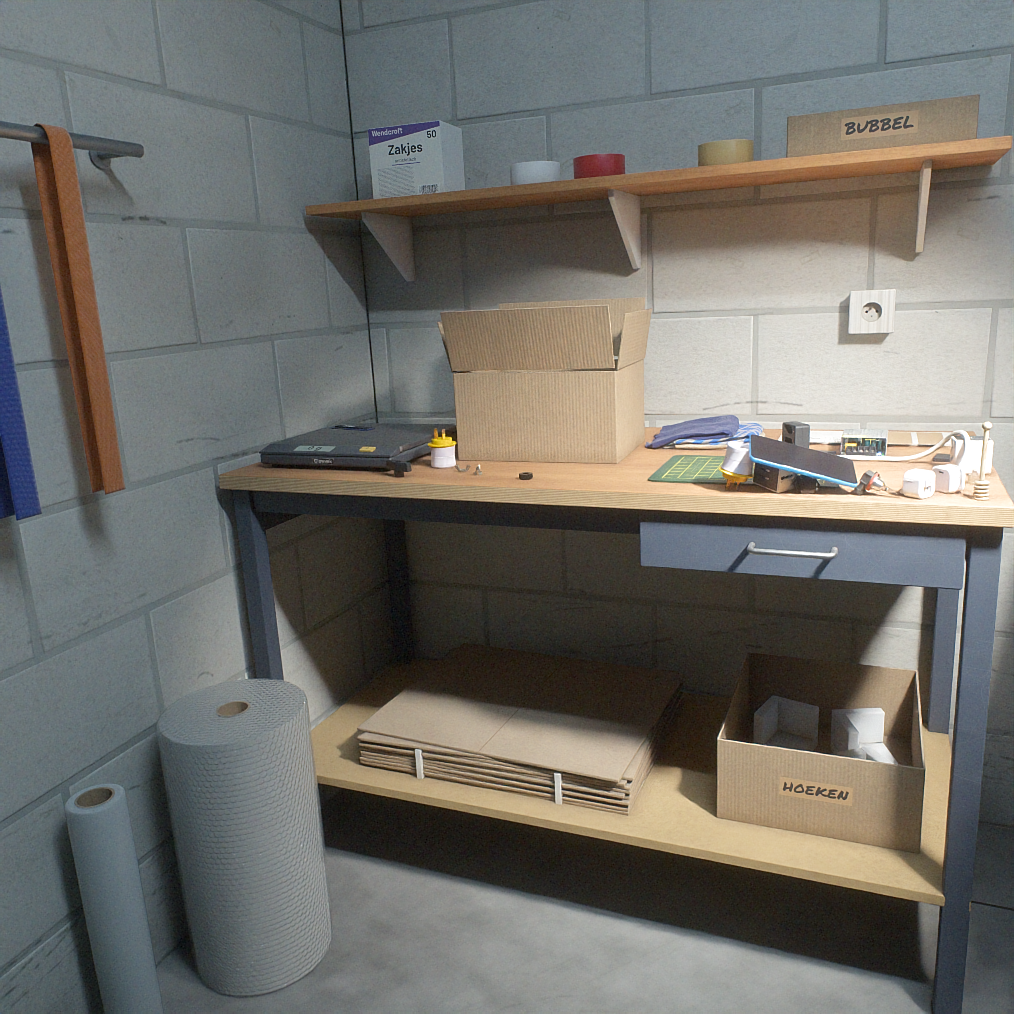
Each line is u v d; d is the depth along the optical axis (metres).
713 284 1.889
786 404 1.892
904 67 1.665
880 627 1.931
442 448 1.648
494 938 1.683
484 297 2.096
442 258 2.113
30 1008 1.401
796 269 1.820
